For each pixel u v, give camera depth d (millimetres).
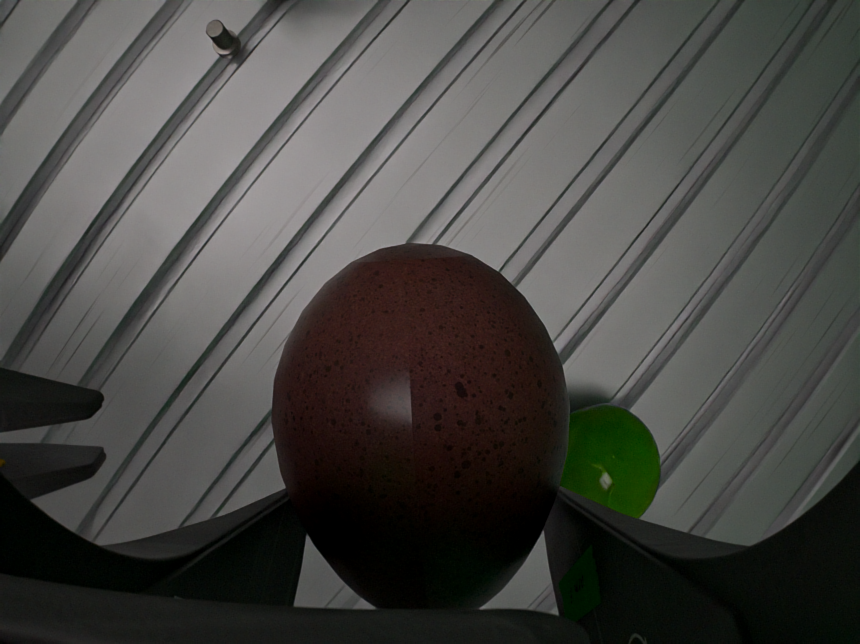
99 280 283
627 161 291
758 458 313
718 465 307
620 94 288
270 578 115
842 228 306
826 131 301
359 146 284
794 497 322
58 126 275
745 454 307
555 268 294
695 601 67
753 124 293
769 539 54
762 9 288
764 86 303
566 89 287
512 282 301
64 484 113
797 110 293
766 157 294
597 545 105
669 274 297
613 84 287
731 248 309
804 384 318
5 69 271
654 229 307
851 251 301
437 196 288
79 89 274
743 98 292
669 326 299
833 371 306
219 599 88
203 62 277
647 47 287
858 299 304
